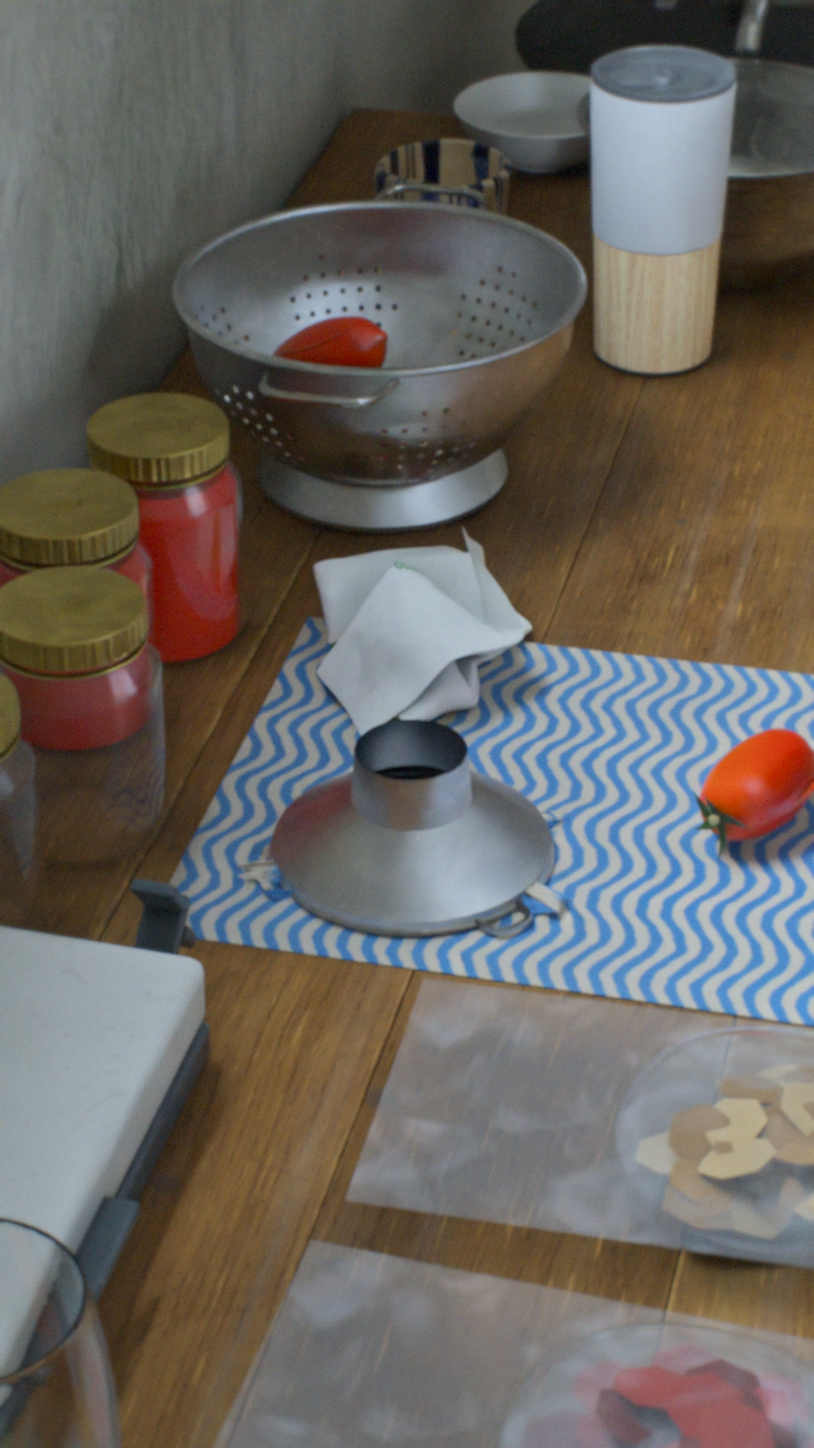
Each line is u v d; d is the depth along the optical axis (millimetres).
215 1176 1266
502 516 1750
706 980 1375
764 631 1638
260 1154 1277
